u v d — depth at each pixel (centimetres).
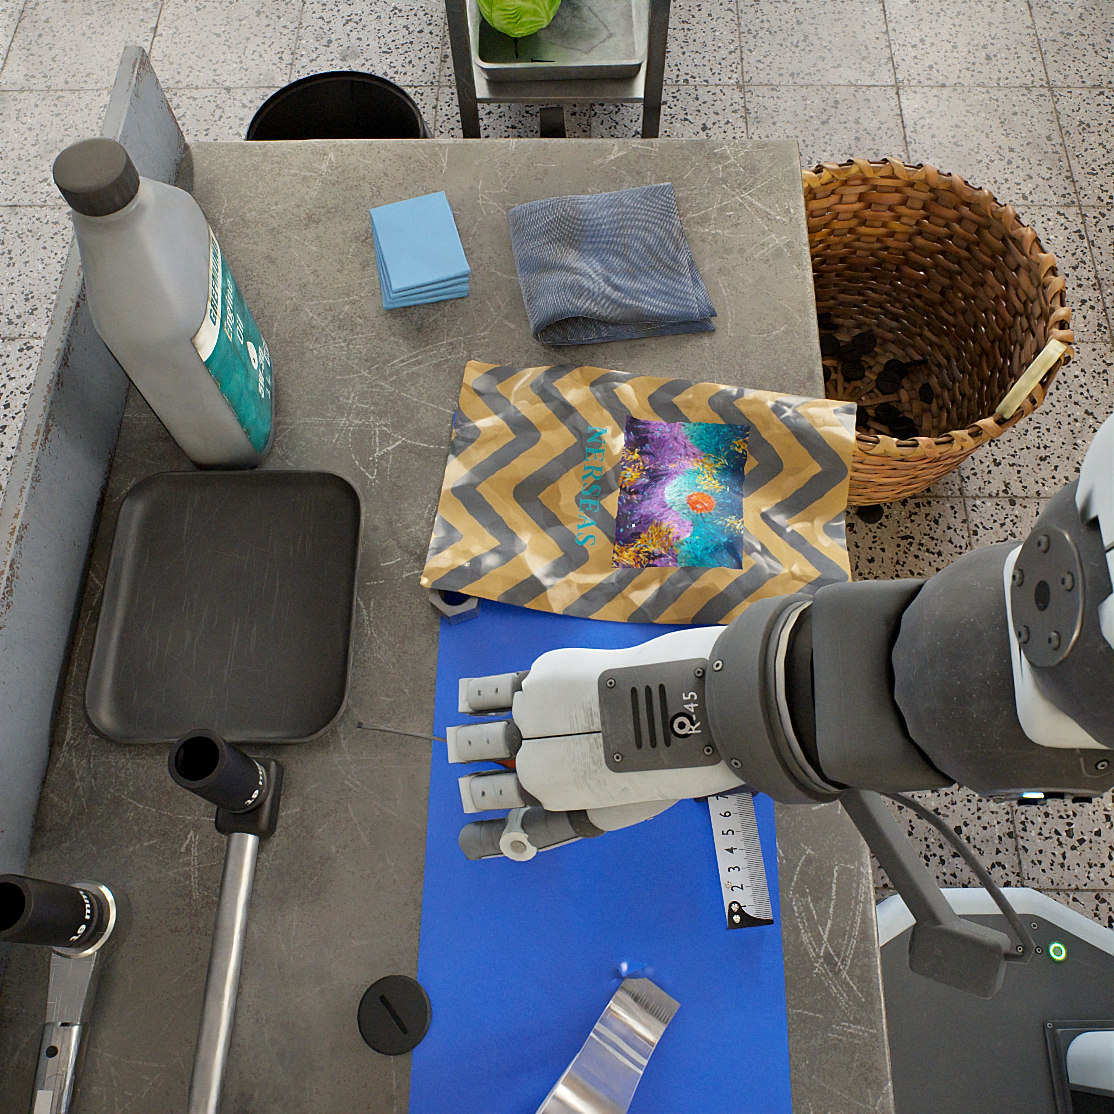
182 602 64.1
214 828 58.9
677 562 63.4
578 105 196.9
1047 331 137.4
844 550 64.2
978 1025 109.2
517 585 63.1
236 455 66.0
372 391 70.6
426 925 56.5
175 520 66.4
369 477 67.9
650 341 71.8
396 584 64.8
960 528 159.5
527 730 35.1
